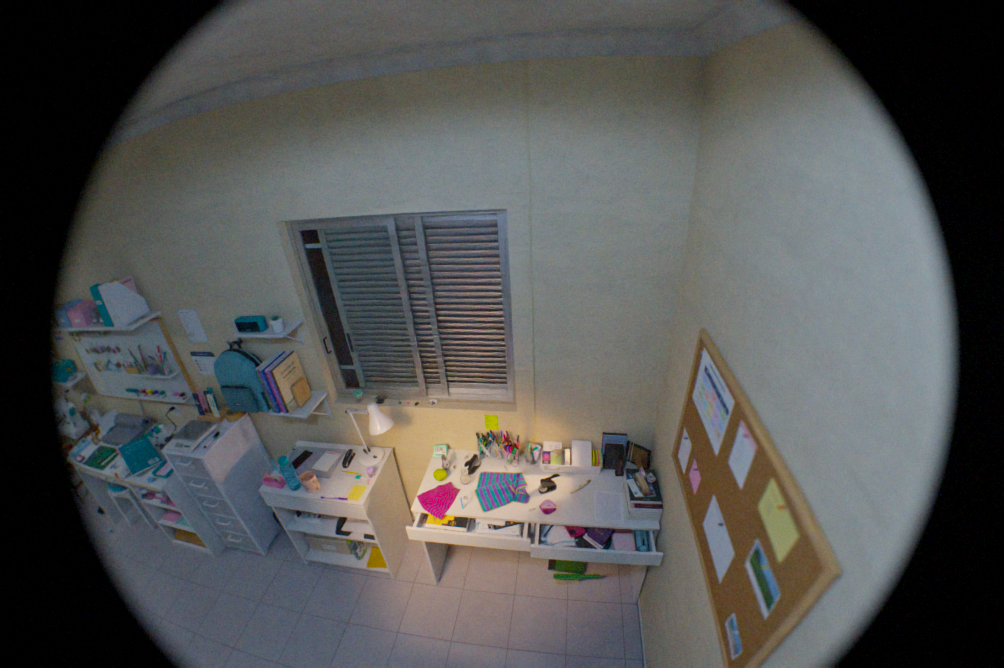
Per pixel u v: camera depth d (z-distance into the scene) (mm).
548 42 1240
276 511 2192
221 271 1912
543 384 1989
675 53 1212
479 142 1462
